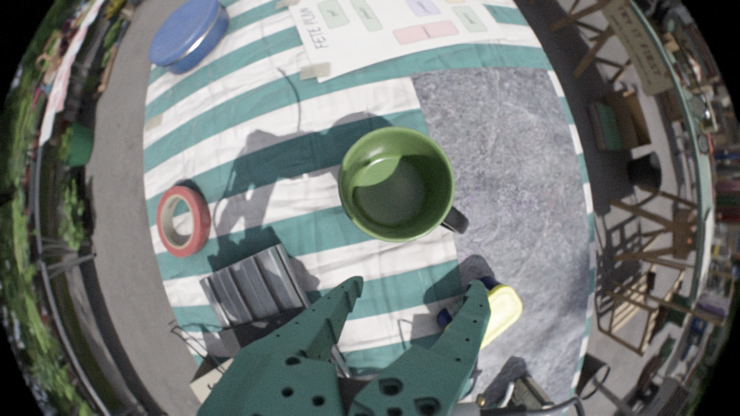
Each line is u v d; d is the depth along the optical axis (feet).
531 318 0.884
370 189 0.868
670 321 1.313
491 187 0.869
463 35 0.837
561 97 0.833
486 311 0.263
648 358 3.176
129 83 3.404
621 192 3.115
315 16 0.854
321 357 0.264
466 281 0.888
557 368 0.890
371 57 0.860
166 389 3.743
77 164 3.107
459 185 0.874
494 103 0.852
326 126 0.883
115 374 3.967
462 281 0.889
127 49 3.374
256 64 0.881
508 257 0.878
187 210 0.921
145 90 3.389
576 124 3.118
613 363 3.263
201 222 0.844
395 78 0.865
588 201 0.851
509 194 0.867
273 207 0.904
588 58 2.368
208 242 0.923
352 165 0.671
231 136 0.899
